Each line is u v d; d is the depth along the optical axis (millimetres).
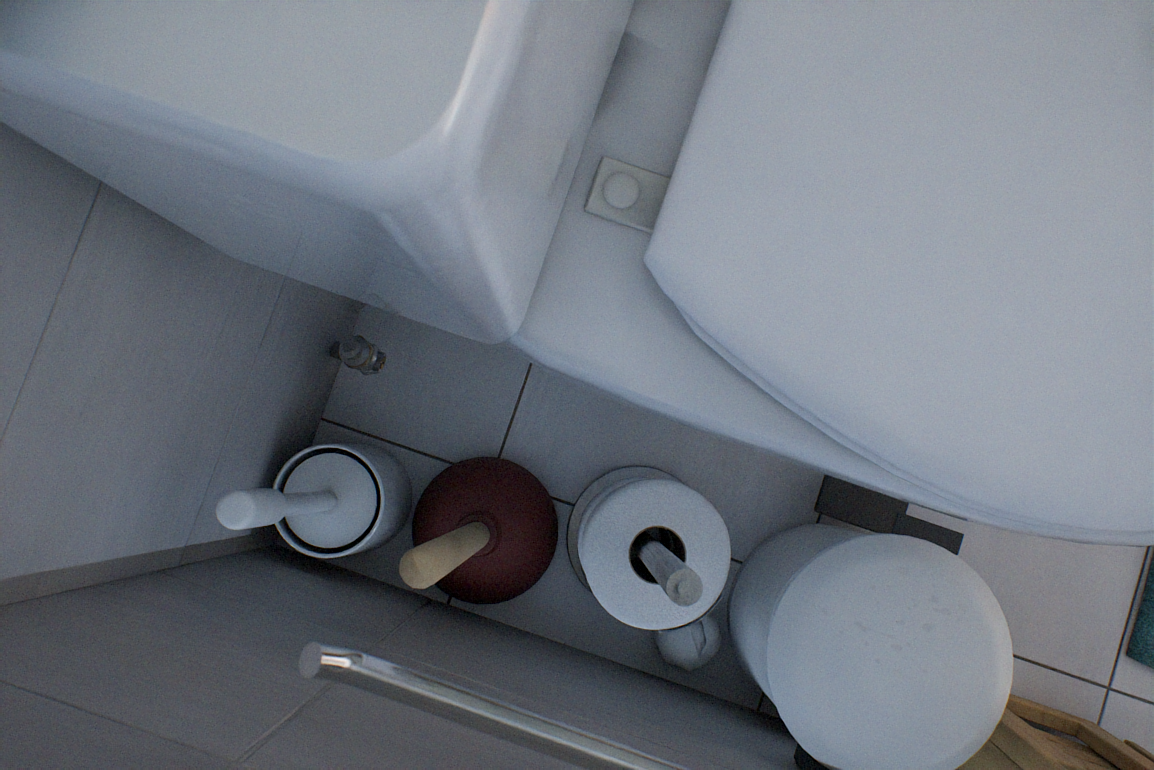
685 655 977
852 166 593
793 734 785
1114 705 1027
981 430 582
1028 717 996
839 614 779
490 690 726
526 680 798
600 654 1025
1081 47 601
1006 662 787
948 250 590
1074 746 957
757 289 586
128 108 244
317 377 978
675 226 589
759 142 593
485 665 802
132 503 660
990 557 1038
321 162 241
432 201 290
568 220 630
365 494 911
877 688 770
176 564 775
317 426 1036
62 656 498
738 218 589
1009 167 594
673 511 827
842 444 606
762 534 1037
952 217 591
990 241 591
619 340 624
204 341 687
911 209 591
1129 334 588
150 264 577
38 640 509
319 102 240
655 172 633
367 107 240
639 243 629
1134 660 1031
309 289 867
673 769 373
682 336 625
